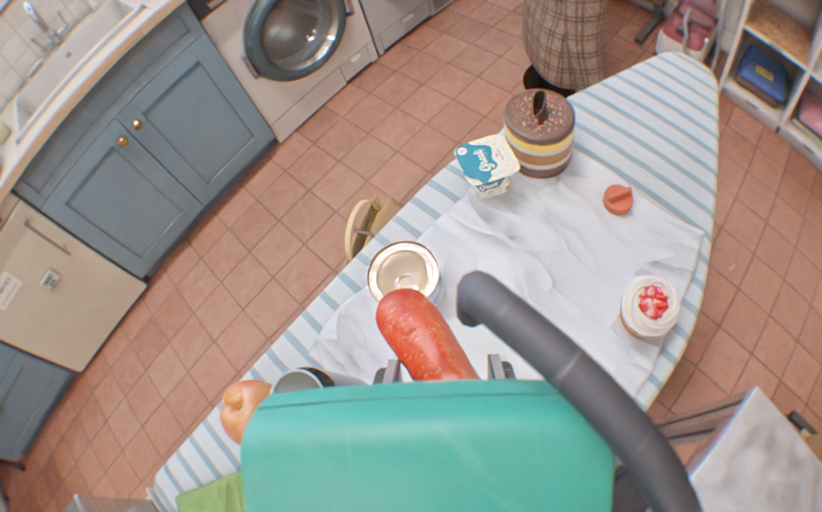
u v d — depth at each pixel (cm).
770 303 119.8
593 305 47.8
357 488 6.6
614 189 51.2
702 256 46.8
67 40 119.8
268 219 175.3
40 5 108.8
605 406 5.9
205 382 152.6
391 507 6.5
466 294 7.6
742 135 146.7
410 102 184.6
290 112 181.8
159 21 107.2
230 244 174.5
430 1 197.0
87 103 108.7
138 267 160.9
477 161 52.0
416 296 28.9
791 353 110.9
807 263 120.1
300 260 164.4
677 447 111.5
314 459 6.7
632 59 172.7
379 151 177.1
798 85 115.8
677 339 43.9
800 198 129.9
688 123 54.3
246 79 155.0
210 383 152.1
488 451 6.5
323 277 159.7
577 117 58.2
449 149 170.7
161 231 162.0
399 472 6.6
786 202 131.3
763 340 115.9
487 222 54.5
